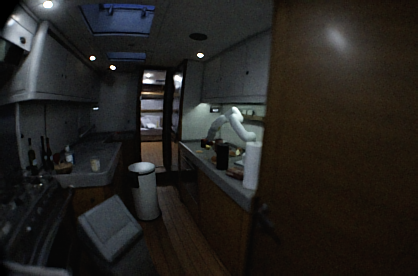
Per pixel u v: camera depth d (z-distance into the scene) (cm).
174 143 247.2
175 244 149.3
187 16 87.9
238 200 96.6
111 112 232.7
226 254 121.9
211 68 191.4
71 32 57.4
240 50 138.9
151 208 175.4
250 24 101.7
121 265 60.4
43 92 50.8
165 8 72.6
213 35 123.6
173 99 250.3
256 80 123.6
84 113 179.7
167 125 302.7
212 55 181.3
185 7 76.0
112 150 144.8
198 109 222.1
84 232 51.0
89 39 81.3
